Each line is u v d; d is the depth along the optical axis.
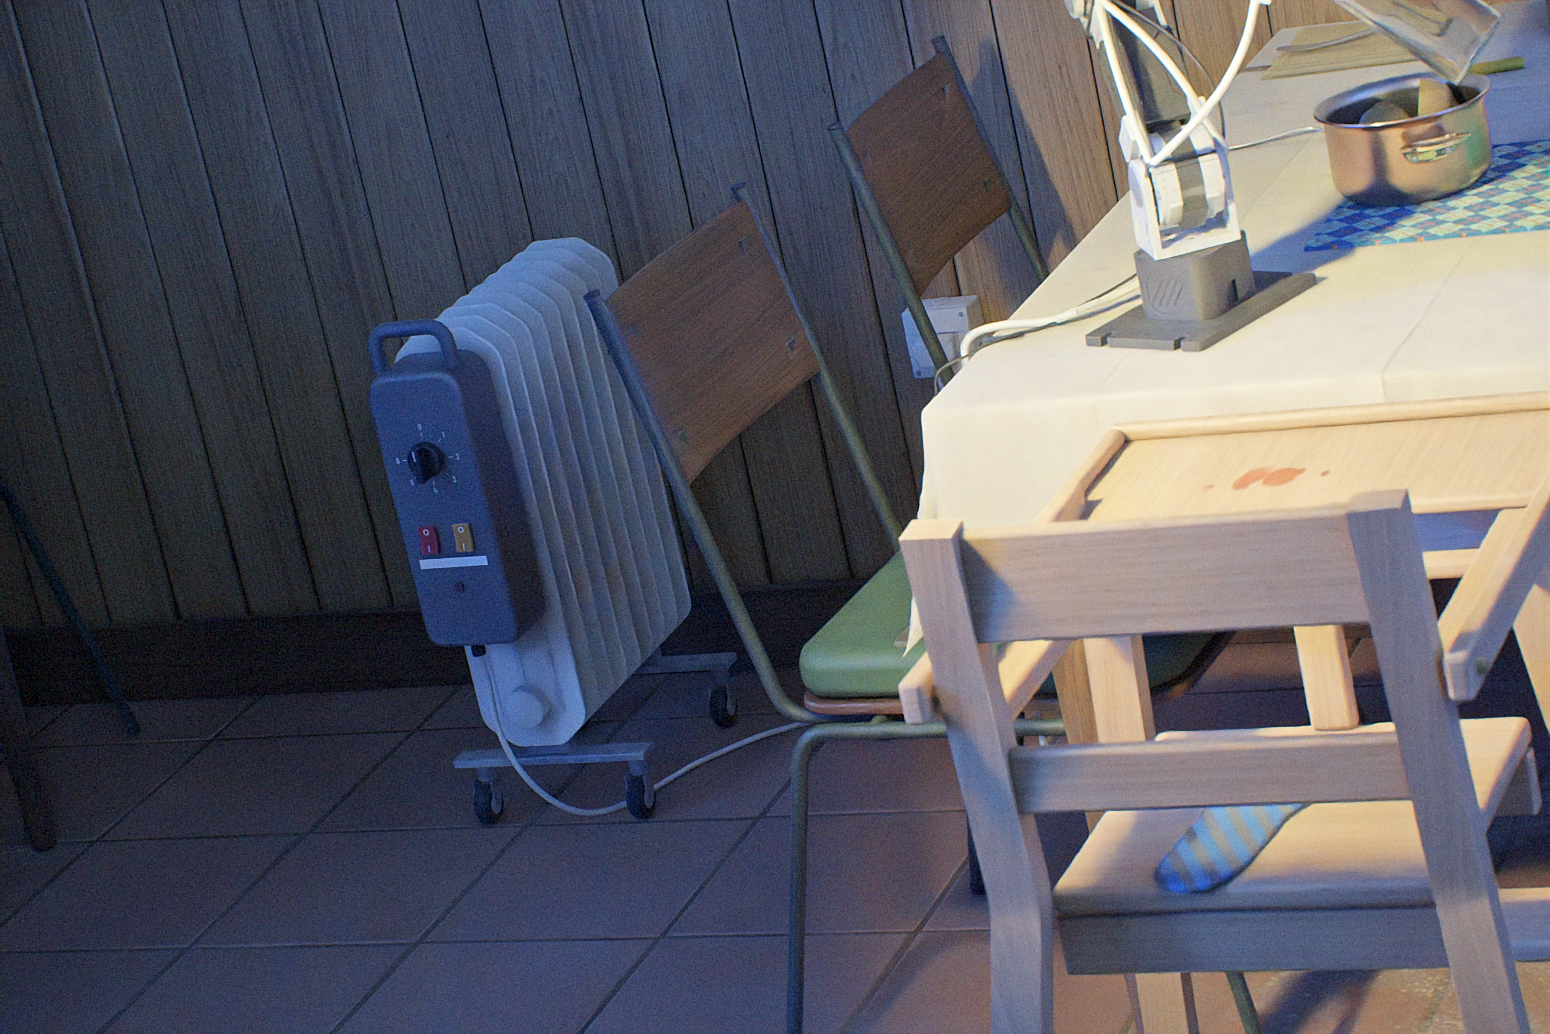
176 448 5.387
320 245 5.191
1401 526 2.739
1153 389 3.460
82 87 5.232
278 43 5.104
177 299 5.299
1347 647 4.846
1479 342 3.398
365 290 5.192
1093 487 3.306
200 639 5.470
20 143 5.296
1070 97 4.751
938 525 2.884
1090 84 4.737
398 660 5.368
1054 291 3.792
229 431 5.347
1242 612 2.816
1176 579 2.825
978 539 2.869
